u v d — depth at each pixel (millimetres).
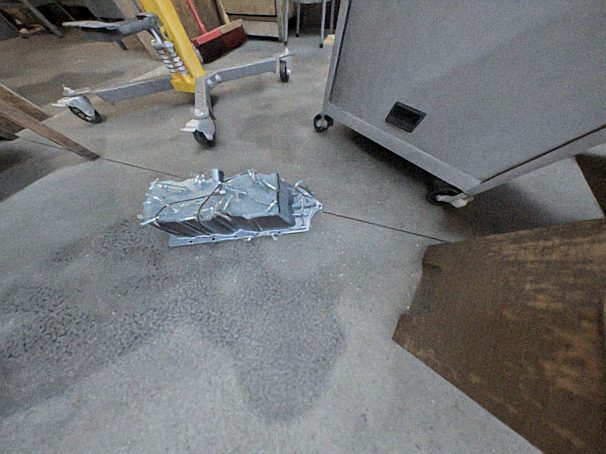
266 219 308
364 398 252
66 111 696
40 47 1133
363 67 349
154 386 262
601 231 155
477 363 170
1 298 331
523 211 415
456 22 225
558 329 140
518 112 234
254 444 231
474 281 228
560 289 154
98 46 1124
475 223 400
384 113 378
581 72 183
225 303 321
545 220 401
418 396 252
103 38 405
